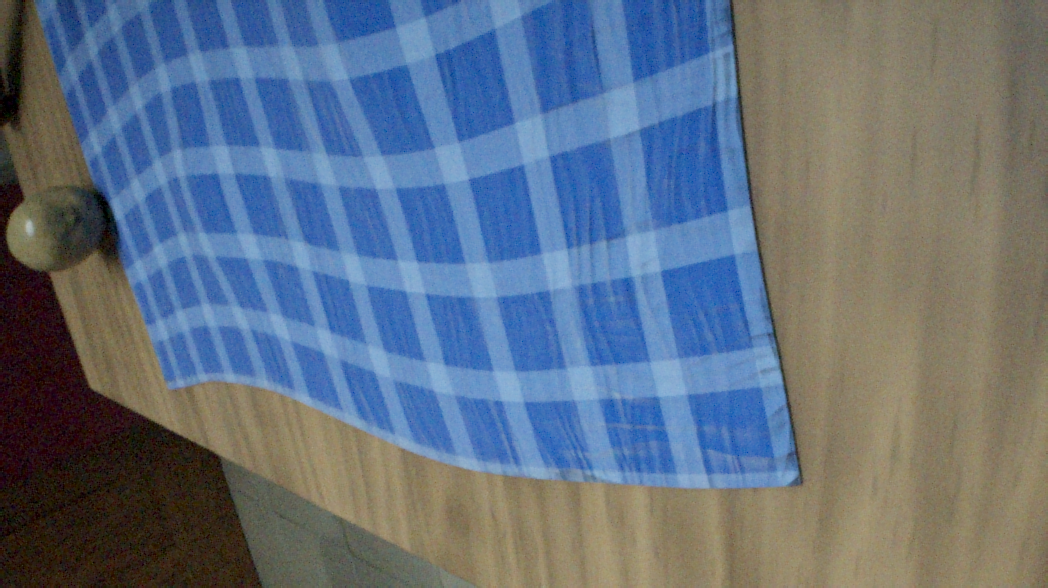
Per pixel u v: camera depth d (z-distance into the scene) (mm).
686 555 241
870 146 151
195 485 2723
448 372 271
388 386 298
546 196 209
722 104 165
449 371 271
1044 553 167
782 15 148
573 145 195
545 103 194
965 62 131
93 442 1799
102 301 460
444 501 313
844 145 154
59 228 372
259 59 256
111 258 422
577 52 180
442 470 304
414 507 330
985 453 166
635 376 219
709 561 236
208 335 379
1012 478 165
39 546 2405
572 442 248
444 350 267
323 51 225
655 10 163
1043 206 135
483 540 308
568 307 223
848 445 188
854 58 144
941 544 184
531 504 278
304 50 234
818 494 200
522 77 194
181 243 355
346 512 372
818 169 160
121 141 350
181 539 2752
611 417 232
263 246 308
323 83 235
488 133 210
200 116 293
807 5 144
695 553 238
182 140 305
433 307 261
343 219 269
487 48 196
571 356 231
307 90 246
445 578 2114
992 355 155
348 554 2428
